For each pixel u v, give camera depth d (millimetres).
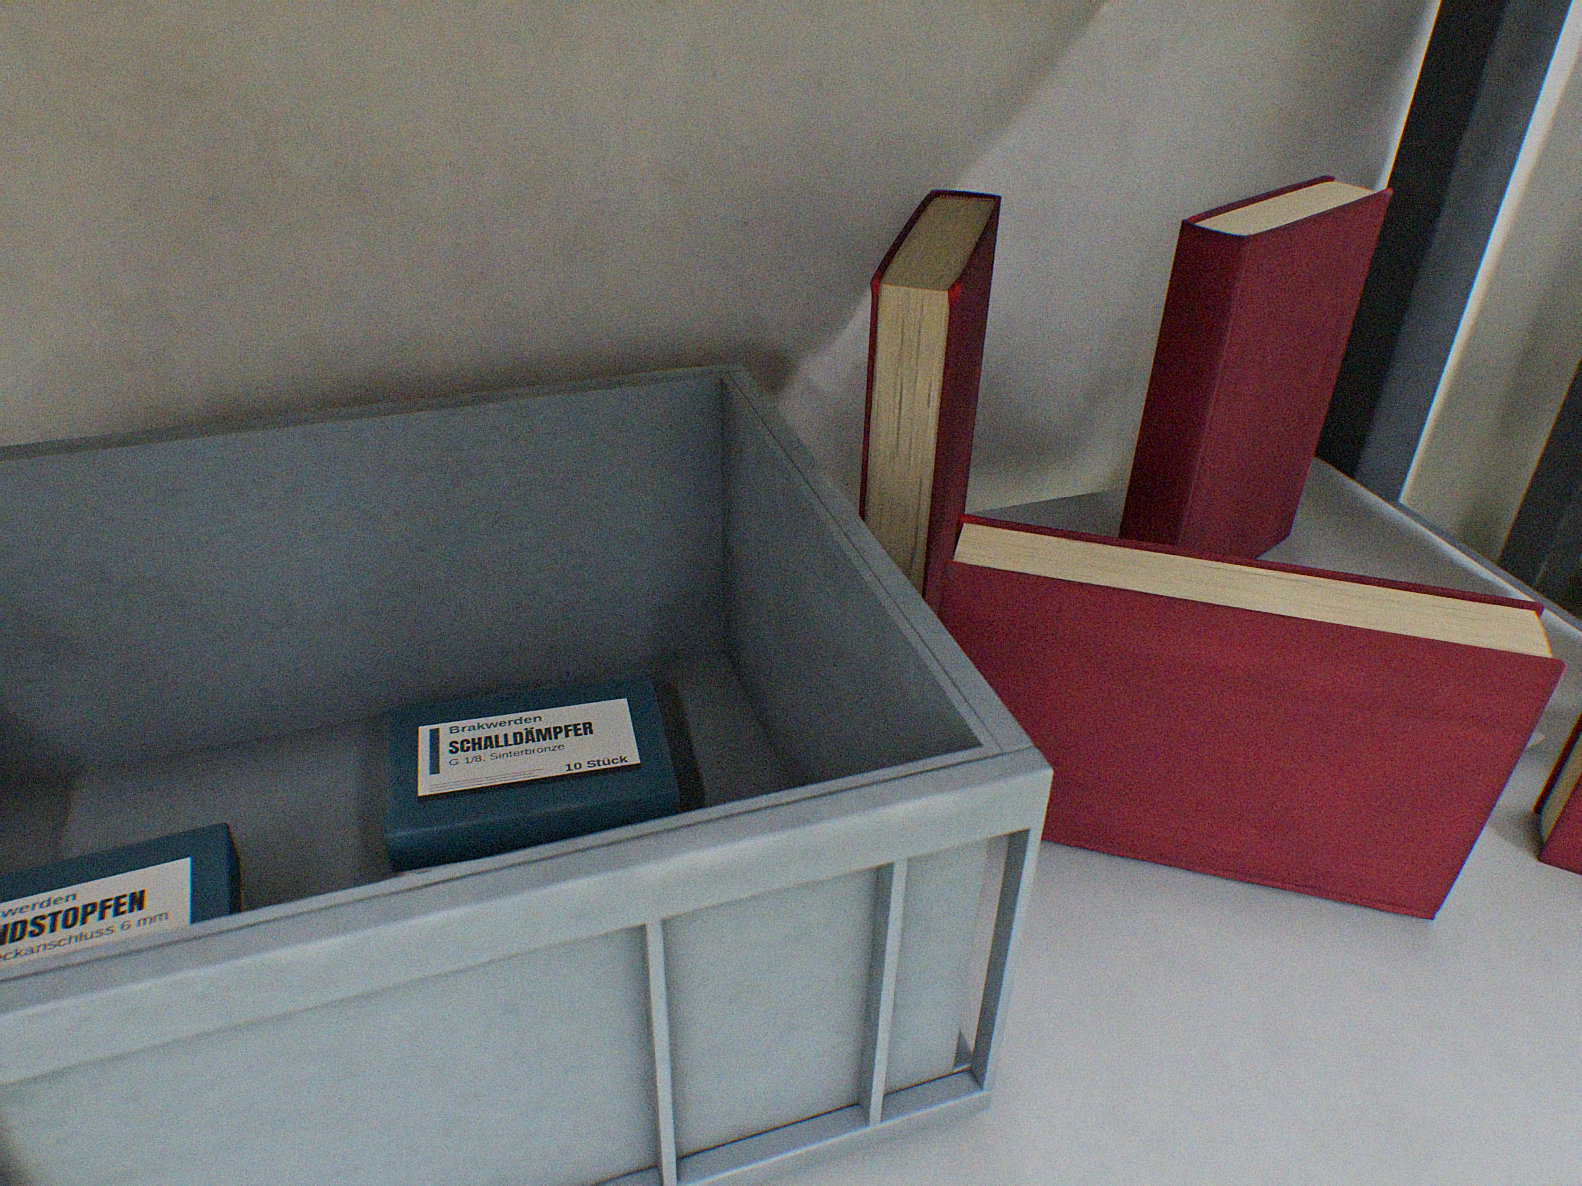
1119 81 725
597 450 553
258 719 570
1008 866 367
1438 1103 441
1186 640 458
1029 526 488
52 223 580
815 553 462
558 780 483
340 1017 310
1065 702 490
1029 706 497
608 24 614
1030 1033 462
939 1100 415
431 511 542
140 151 576
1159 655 465
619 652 619
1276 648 449
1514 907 521
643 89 637
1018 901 365
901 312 522
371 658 572
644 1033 355
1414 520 845
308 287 634
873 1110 402
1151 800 509
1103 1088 443
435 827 460
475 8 590
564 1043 346
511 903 294
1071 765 510
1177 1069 450
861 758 450
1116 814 520
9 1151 297
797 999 372
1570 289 949
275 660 556
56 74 549
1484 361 961
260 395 656
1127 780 506
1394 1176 417
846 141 689
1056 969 487
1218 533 699
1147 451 659
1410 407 825
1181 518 663
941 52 680
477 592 572
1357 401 831
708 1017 362
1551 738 616
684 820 316
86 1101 297
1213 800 500
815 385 768
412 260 644
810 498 461
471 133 620
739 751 575
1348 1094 443
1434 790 467
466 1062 336
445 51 596
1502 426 1010
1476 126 715
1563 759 550
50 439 632
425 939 291
